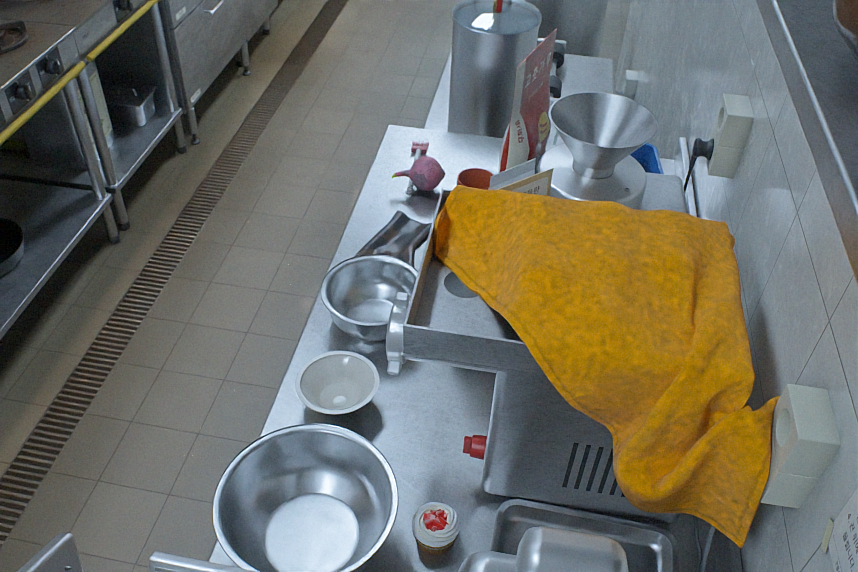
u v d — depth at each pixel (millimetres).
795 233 979
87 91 2434
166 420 2185
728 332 854
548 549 616
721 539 1040
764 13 750
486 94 1965
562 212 983
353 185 3055
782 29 686
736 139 1270
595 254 921
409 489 1126
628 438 929
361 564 936
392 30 4117
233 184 3037
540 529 640
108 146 2843
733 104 1268
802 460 789
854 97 589
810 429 776
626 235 952
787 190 1032
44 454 2086
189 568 660
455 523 1034
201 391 2267
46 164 2738
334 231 2838
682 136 1823
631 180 1284
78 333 2422
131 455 2094
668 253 925
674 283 906
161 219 2861
